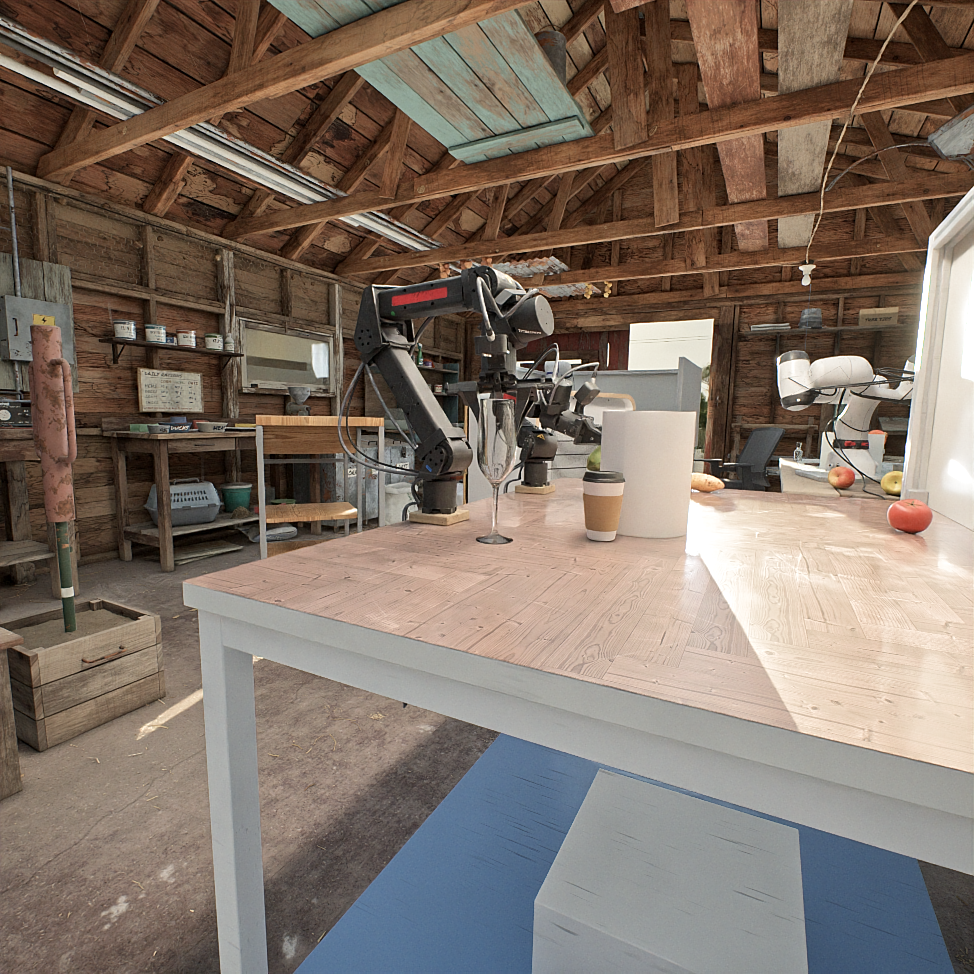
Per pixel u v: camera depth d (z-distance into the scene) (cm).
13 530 303.1
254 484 468.9
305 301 502.9
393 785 146.7
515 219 603.7
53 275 318.2
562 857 76.9
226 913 65.7
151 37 283.5
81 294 341.4
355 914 82.9
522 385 82.6
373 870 118.8
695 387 564.9
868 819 32.9
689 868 75.2
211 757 63.5
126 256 363.1
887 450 530.8
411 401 96.5
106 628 182.7
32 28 255.9
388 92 243.0
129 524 358.6
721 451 604.8
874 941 79.5
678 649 45.2
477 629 48.7
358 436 278.9
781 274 567.0
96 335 350.9
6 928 102.7
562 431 125.8
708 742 35.9
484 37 206.5
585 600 57.0
